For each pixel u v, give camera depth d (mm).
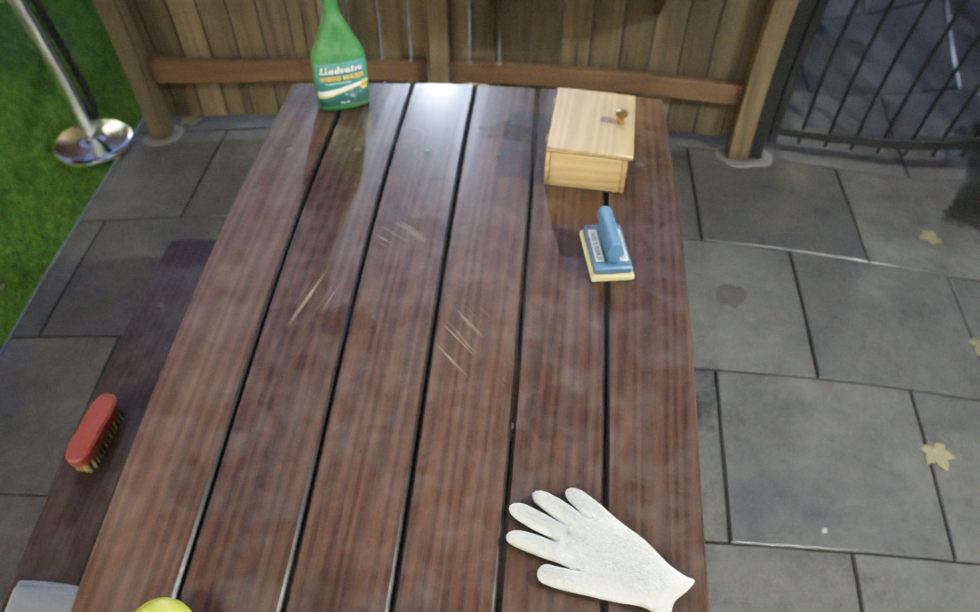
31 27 2273
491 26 2231
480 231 1149
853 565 1751
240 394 1003
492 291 1085
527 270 1109
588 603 847
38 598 1175
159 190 2439
